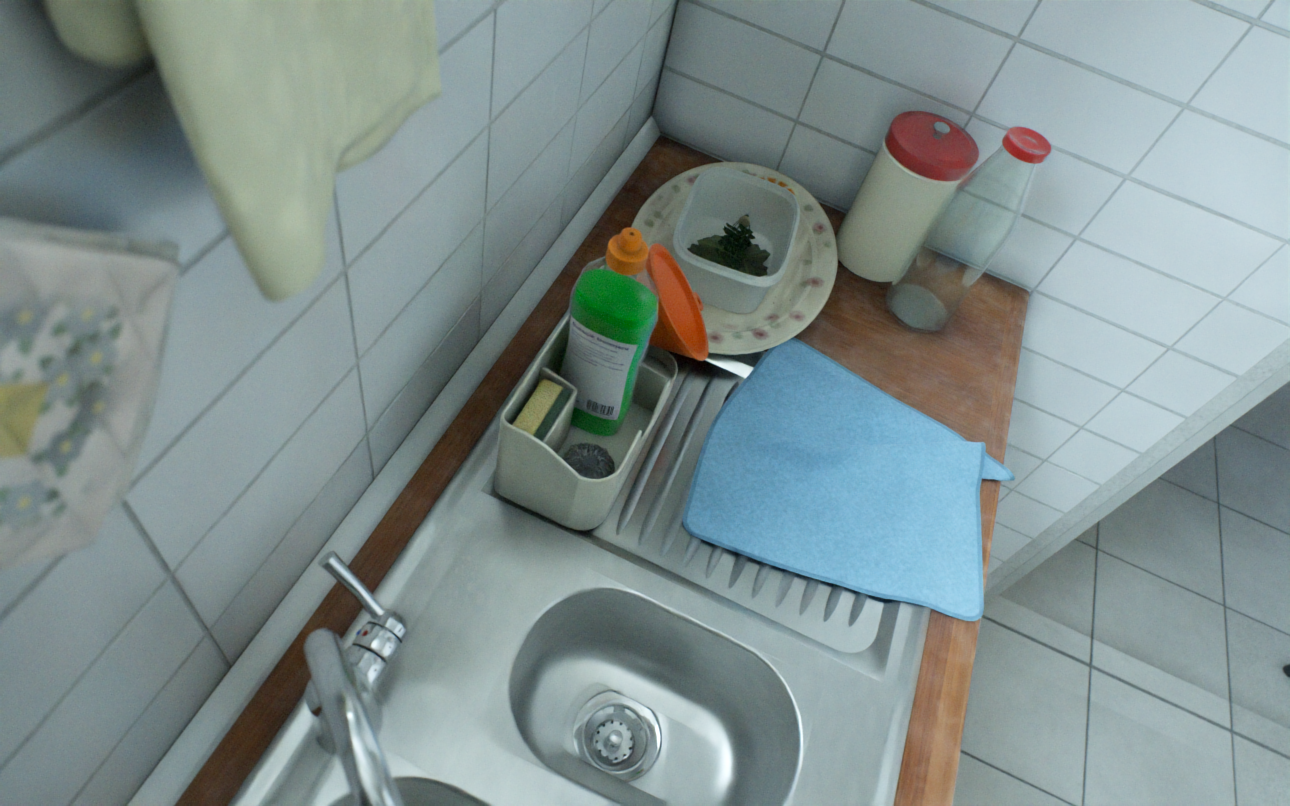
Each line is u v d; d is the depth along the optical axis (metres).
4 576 0.374
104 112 0.318
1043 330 1.188
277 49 0.297
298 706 0.656
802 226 1.117
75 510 0.319
